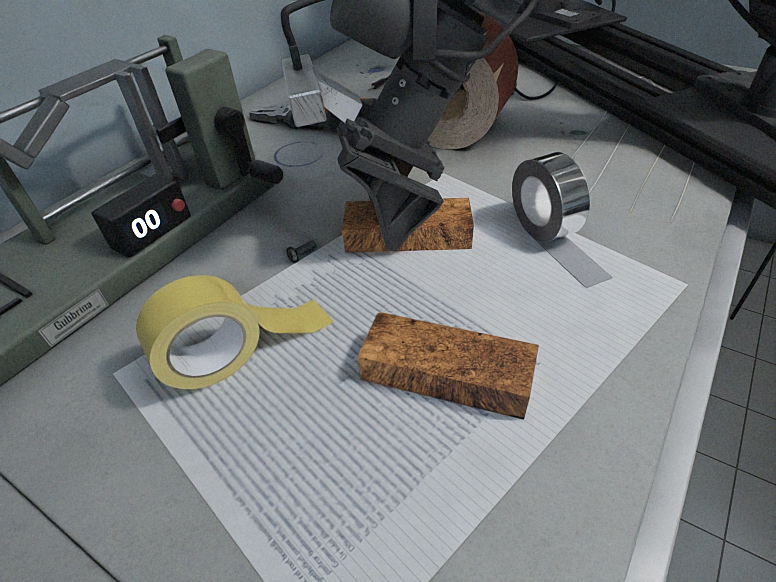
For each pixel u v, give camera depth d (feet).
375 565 1.027
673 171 1.982
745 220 1.899
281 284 1.642
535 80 2.661
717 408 4.554
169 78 1.637
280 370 1.393
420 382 1.275
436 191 1.548
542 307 1.505
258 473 1.182
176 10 2.251
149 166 2.043
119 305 1.618
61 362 1.461
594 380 1.313
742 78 2.110
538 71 2.742
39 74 1.890
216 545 1.074
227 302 1.241
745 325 5.211
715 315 1.578
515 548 1.037
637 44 2.594
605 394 1.283
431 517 1.088
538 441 1.200
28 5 1.789
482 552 1.035
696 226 1.735
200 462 1.211
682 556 3.712
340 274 1.660
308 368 1.393
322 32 3.071
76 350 1.491
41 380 1.418
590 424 1.226
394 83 1.406
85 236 1.726
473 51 1.333
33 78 1.878
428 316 1.506
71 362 1.459
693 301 1.491
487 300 1.539
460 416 1.260
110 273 1.580
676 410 1.351
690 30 5.226
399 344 1.309
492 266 1.646
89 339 1.520
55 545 1.093
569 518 1.073
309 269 1.687
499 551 1.034
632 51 2.636
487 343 1.295
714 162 1.931
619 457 1.163
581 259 1.641
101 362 1.453
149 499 1.155
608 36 2.753
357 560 1.036
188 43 2.354
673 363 1.339
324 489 1.146
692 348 1.493
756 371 4.808
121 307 1.611
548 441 1.199
